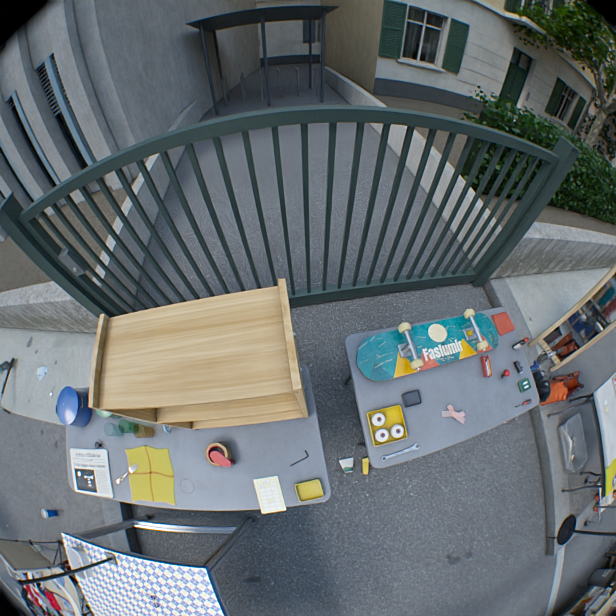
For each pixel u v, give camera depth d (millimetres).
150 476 847
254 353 501
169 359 490
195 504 815
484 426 957
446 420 980
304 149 905
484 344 995
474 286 2185
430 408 1007
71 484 744
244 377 479
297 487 873
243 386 471
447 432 956
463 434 948
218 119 719
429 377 1069
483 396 1021
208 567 609
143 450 897
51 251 890
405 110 784
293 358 474
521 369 1046
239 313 540
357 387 1052
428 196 1230
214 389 466
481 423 964
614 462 717
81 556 443
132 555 567
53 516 916
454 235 1560
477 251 1765
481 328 1118
